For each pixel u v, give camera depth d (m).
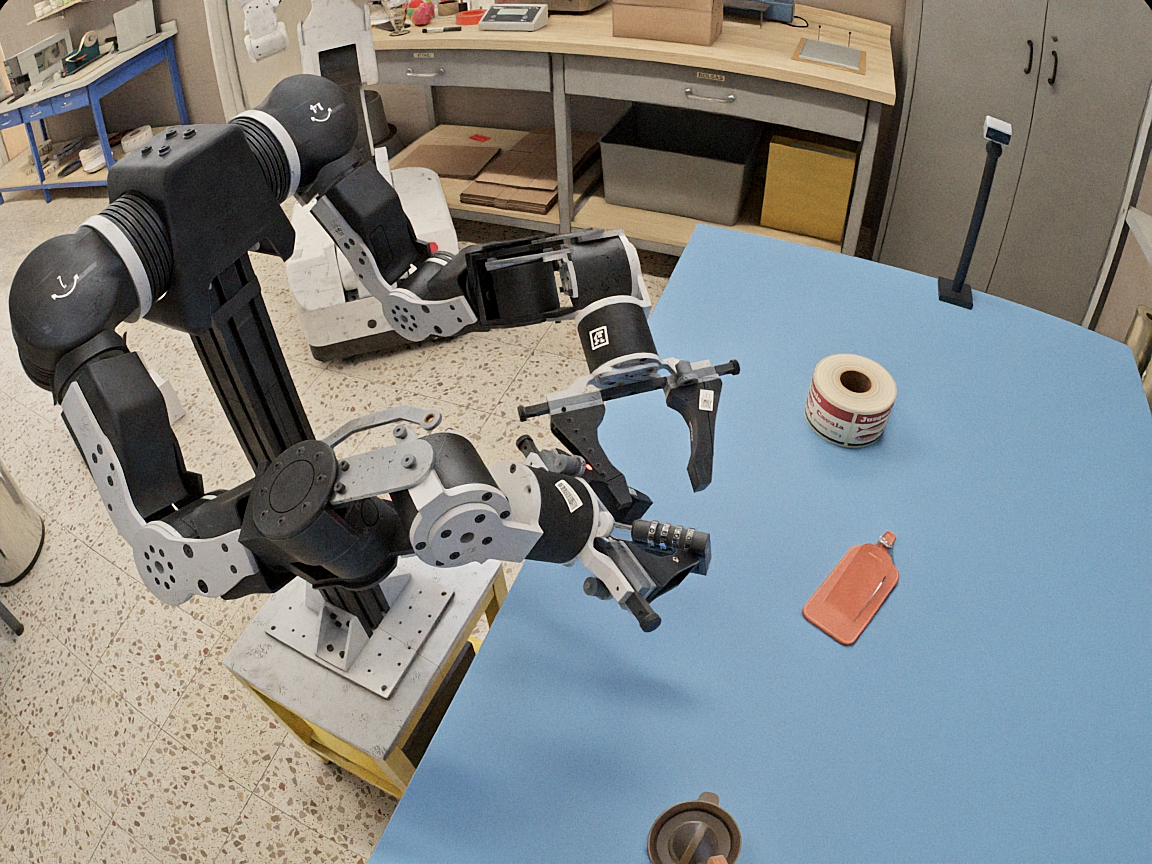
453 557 0.372
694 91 1.879
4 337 2.519
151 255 0.473
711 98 1.837
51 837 1.072
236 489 0.429
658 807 0.544
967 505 0.748
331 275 1.980
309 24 1.696
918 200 2.120
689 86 1.874
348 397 2.087
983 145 1.872
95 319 0.424
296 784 1.280
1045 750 0.527
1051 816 0.474
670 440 0.835
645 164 2.292
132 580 1.625
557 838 0.527
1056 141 1.714
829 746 0.570
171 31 3.104
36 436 2.026
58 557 1.665
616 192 2.420
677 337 0.967
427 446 0.364
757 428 0.844
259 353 0.650
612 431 0.848
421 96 3.069
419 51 2.083
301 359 2.223
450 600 1.062
